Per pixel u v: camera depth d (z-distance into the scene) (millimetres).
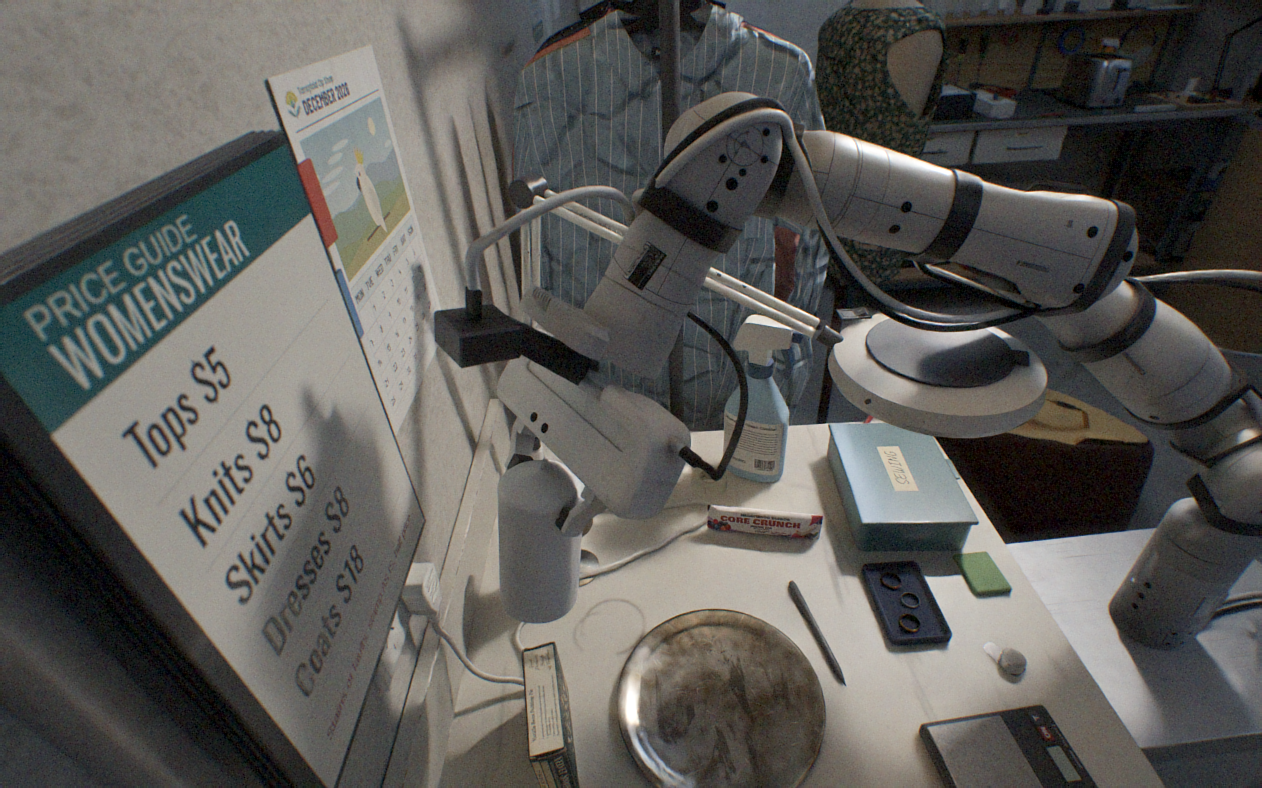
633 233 449
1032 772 569
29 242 211
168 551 242
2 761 224
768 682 669
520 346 403
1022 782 562
